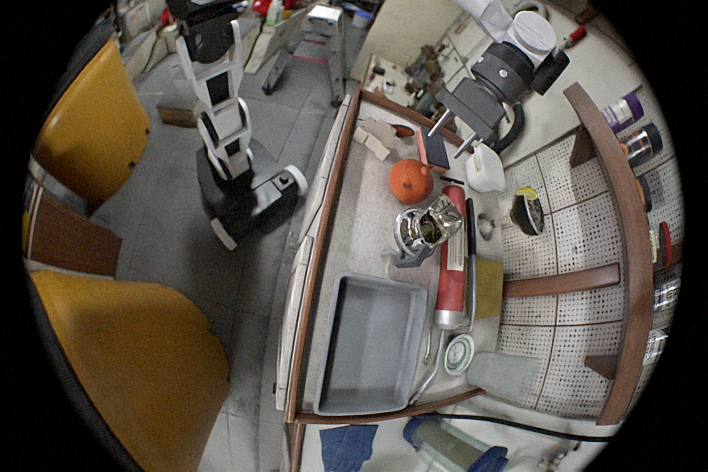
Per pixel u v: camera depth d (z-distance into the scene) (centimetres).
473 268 36.5
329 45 101.0
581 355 18.4
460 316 32.0
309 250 32.6
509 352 39.4
